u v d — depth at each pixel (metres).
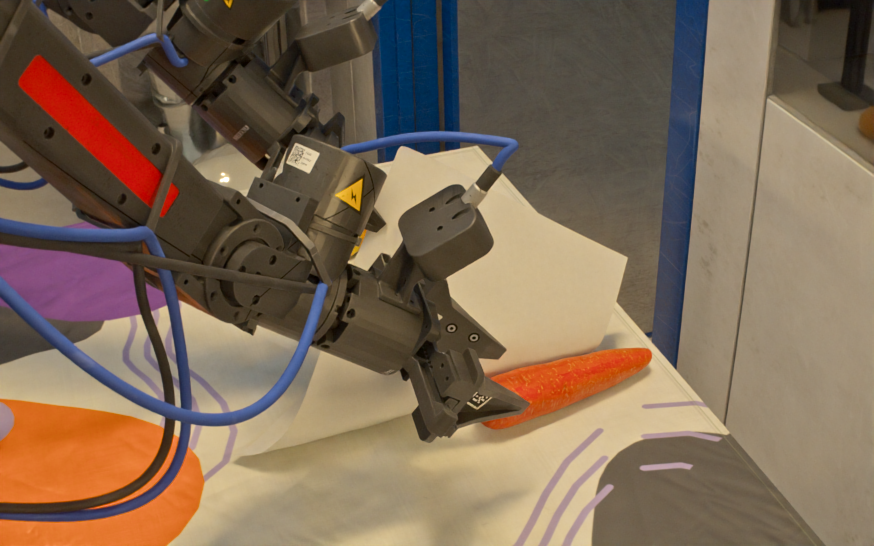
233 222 0.646
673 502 0.837
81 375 0.976
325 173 0.706
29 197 3.152
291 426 0.852
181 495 0.854
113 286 1.089
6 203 3.129
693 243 1.155
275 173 0.761
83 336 1.023
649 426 0.907
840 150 0.896
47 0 0.778
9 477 0.870
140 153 0.576
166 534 0.820
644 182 2.324
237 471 0.875
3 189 3.197
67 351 0.492
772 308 1.040
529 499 0.845
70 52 0.521
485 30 2.037
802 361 1.010
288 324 0.721
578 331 0.942
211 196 0.625
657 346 1.274
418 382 0.749
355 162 0.709
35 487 0.861
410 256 0.725
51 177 0.570
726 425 1.165
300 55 0.798
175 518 0.834
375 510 0.839
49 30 0.507
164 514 0.837
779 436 1.071
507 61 2.083
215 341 1.013
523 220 0.917
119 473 0.874
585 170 2.261
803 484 1.046
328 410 0.862
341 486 0.860
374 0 0.791
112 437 0.909
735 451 0.880
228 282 0.645
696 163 1.119
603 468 0.870
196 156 2.776
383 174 0.727
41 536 0.818
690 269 1.172
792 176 0.966
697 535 0.808
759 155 1.011
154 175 0.589
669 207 1.182
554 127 2.187
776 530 0.809
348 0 2.183
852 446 0.960
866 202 0.877
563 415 0.922
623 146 2.262
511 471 0.870
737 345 1.113
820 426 1.002
